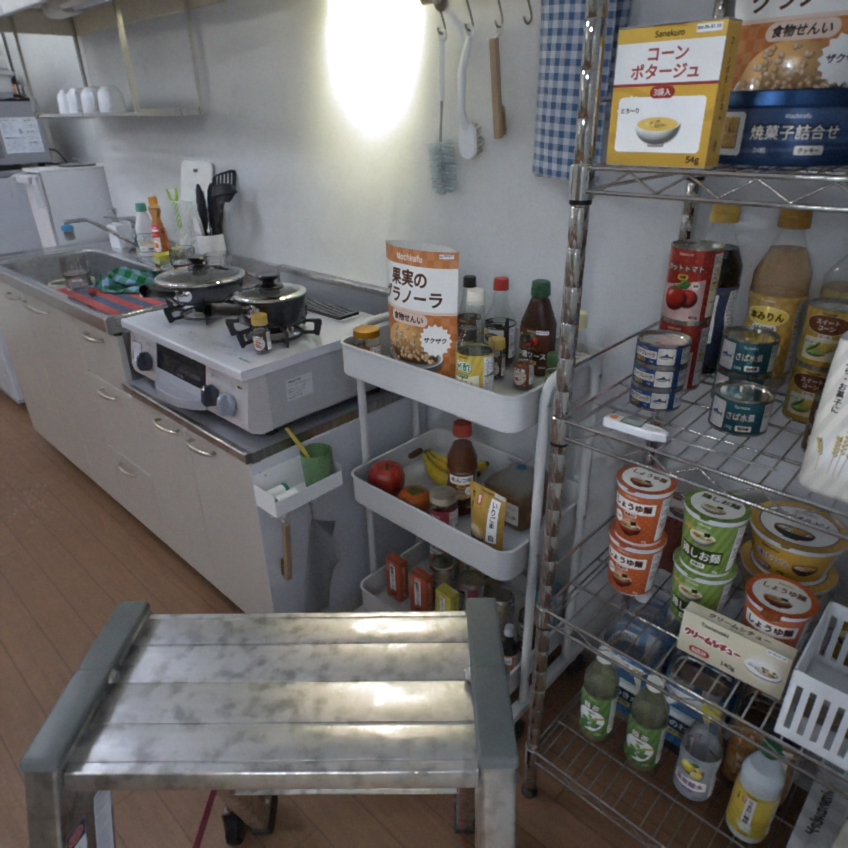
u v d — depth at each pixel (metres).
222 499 1.514
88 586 1.896
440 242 1.474
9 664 1.630
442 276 1.096
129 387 1.657
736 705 1.250
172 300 1.530
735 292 0.990
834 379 0.672
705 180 1.036
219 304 1.247
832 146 0.670
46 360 2.180
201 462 1.527
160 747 0.566
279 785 0.544
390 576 1.601
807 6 0.807
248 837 1.228
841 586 1.104
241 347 1.380
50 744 0.550
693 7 0.966
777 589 0.947
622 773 1.331
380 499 1.378
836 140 0.668
